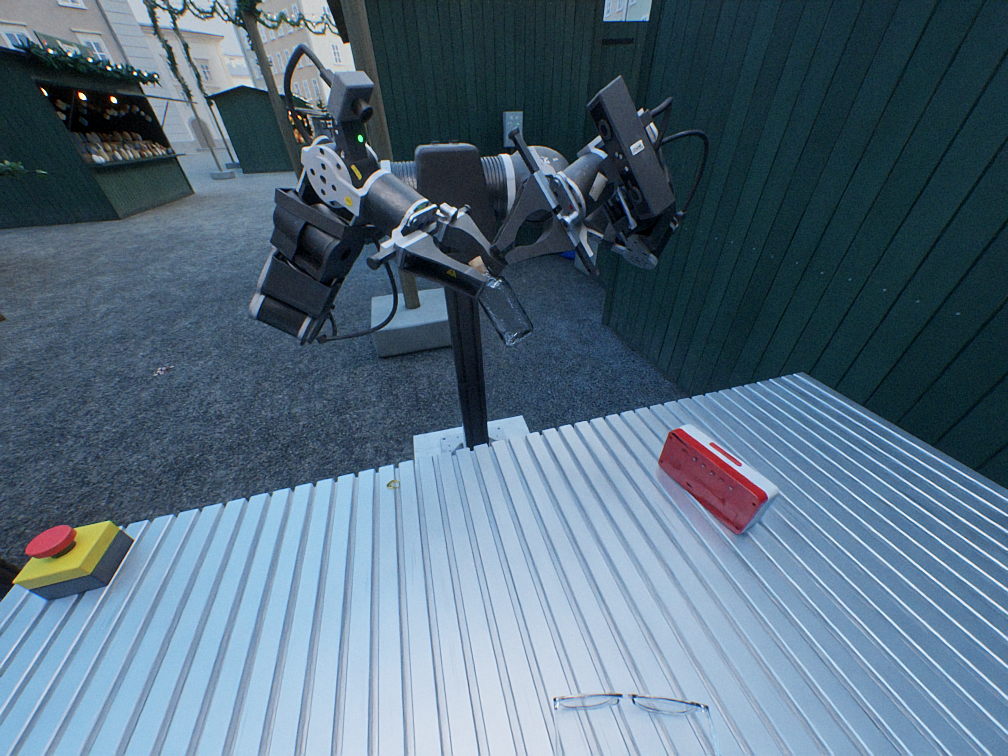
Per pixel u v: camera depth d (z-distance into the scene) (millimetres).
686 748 331
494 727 347
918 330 1017
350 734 346
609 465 606
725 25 1380
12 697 379
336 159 342
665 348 2082
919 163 952
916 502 531
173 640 415
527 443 670
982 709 347
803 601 437
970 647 387
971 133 859
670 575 469
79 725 358
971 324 918
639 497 553
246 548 505
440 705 370
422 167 514
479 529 518
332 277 440
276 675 390
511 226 371
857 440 635
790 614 419
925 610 416
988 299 883
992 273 869
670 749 339
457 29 2985
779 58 1223
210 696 381
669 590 443
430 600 453
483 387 812
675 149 1729
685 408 726
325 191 365
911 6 912
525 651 397
